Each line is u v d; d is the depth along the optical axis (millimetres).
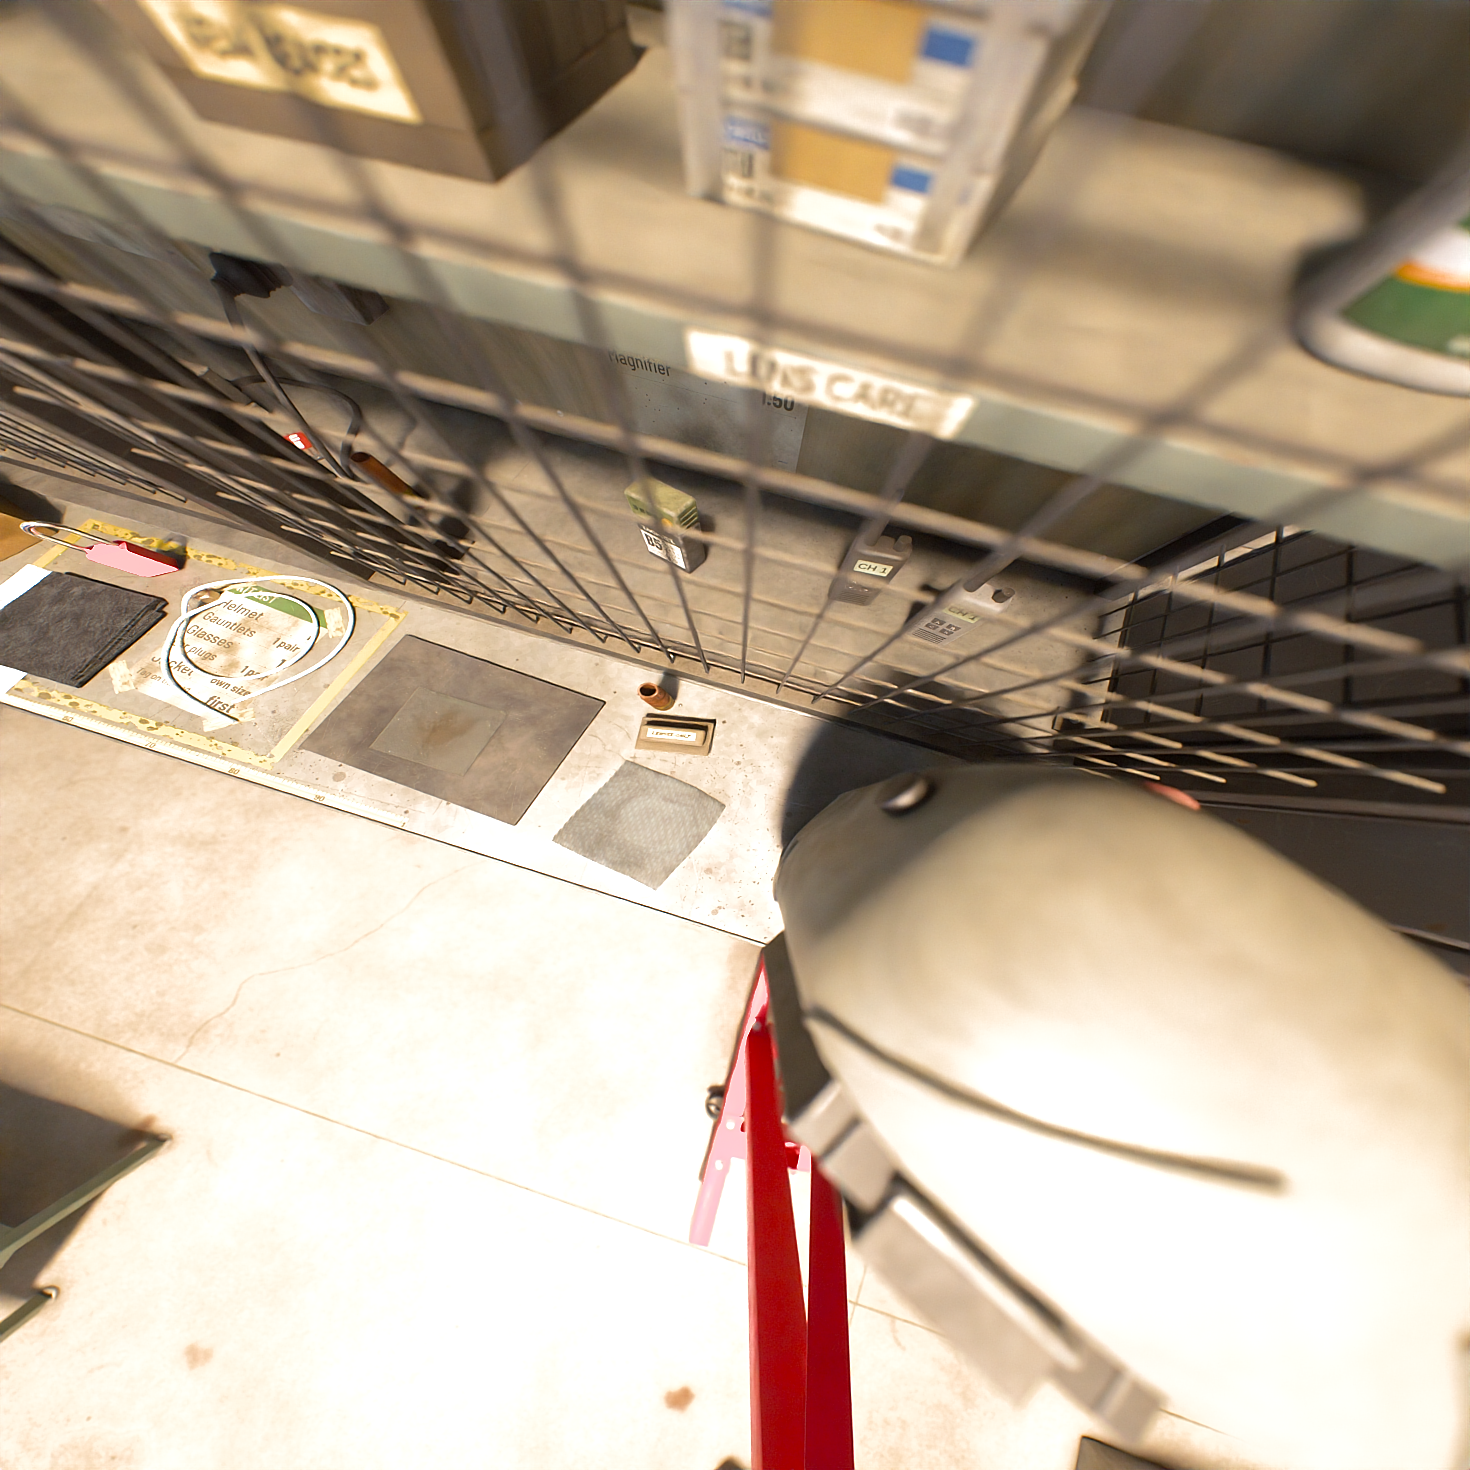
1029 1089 99
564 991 1104
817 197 140
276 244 85
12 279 123
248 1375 871
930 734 390
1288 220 167
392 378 114
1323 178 178
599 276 74
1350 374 139
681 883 377
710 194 149
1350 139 180
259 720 403
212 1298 903
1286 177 177
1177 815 137
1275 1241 84
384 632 435
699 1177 1003
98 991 1056
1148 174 172
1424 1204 84
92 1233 924
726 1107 946
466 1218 961
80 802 1186
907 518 111
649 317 135
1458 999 111
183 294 477
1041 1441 897
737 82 123
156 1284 905
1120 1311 92
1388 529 133
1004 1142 98
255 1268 920
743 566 482
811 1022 137
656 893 373
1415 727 200
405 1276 927
